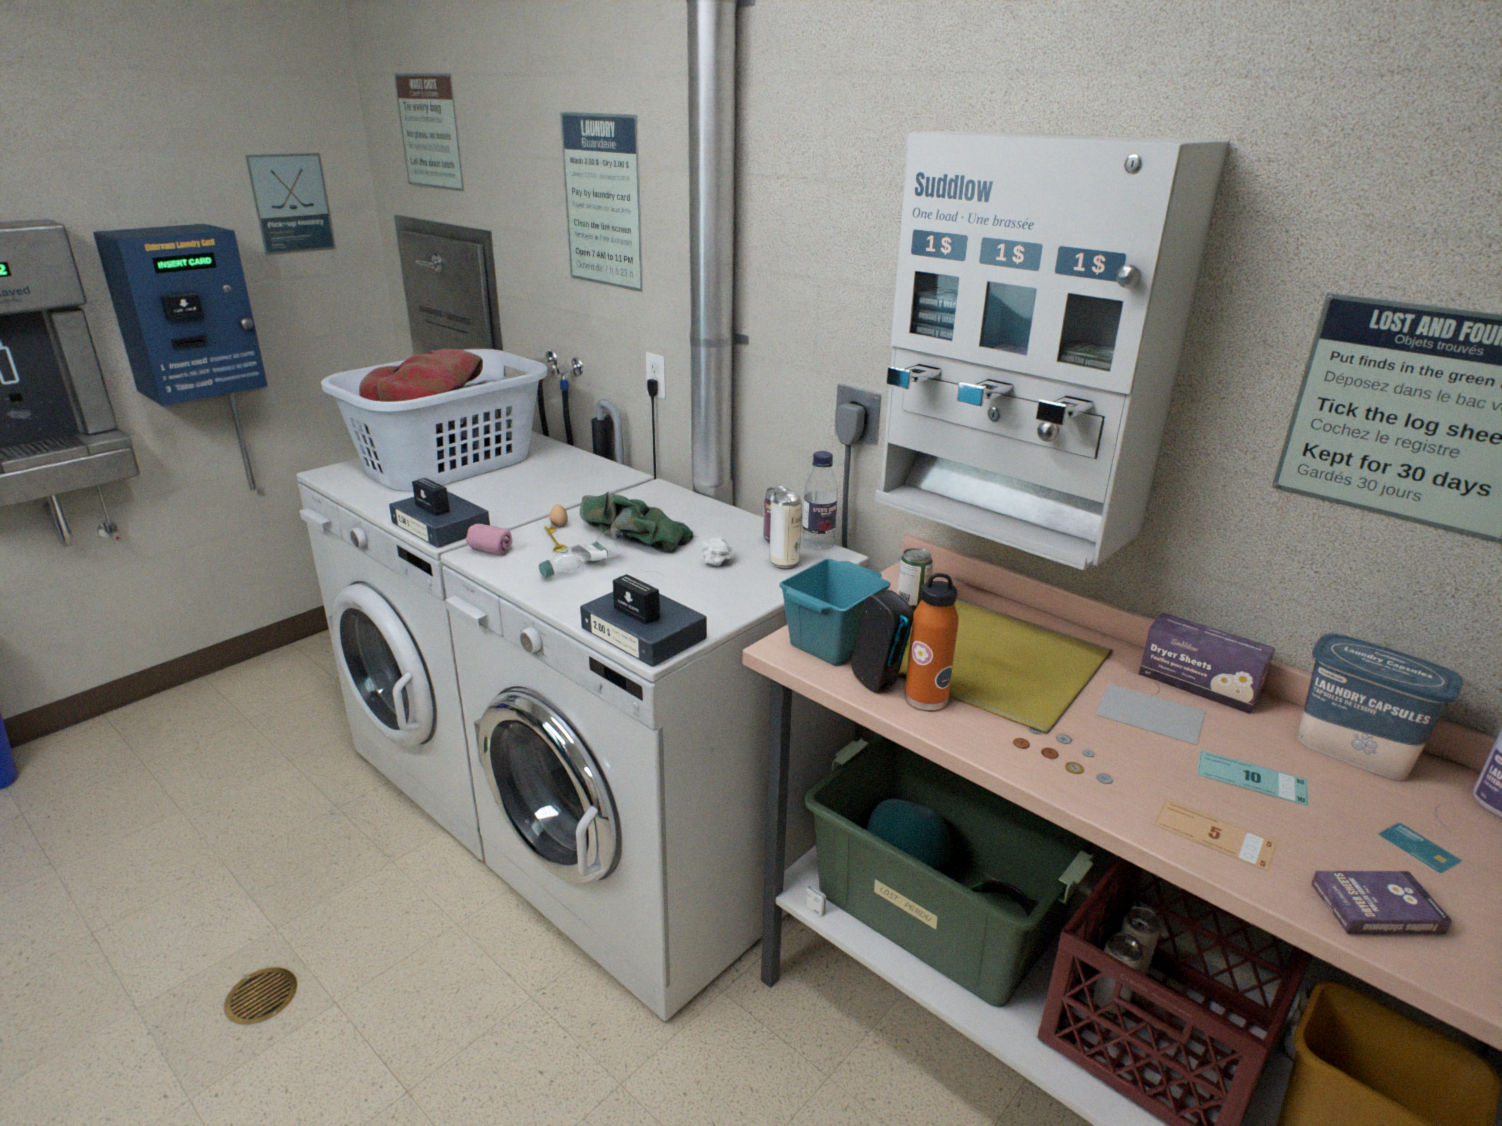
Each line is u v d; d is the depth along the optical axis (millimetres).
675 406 2479
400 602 2270
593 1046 1997
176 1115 1847
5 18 2351
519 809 2130
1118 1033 1579
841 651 1683
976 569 1973
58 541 2790
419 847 2515
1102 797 1390
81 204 2581
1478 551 1385
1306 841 1314
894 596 1567
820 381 2121
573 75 2344
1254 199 1435
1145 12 1454
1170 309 1467
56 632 2861
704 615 1718
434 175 2885
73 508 2792
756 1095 1905
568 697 1862
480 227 2813
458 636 2112
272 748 2883
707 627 1778
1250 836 1320
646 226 2338
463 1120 1848
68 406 2675
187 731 2952
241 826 2575
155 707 3063
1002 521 1736
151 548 2987
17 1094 1880
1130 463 1553
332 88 2965
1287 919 1187
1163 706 1602
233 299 2748
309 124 2948
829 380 2103
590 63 2290
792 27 1881
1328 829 1337
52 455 2568
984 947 1725
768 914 2044
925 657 1535
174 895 2351
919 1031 2043
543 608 1833
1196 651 1610
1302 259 1417
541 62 2406
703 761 1833
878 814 2019
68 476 2611
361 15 2881
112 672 3015
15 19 2365
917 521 2062
